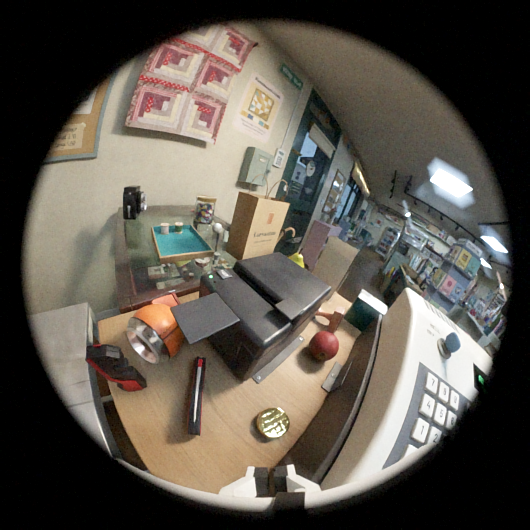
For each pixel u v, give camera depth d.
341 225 3.281
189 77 0.422
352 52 0.380
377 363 0.169
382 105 0.830
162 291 0.306
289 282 0.257
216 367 0.223
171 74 0.355
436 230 3.082
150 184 0.736
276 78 0.748
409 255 3.886
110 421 0.335
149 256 0.974
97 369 0.083
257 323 0.180
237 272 0.267
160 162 0.704
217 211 1.227
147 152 0.611
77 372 0.117
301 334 0.343
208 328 0.152
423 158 1.230
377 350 0.202
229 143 0.940
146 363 0.179
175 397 0.156
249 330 0.169
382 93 0.671
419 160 1.342
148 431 0.097
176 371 0.191
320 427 0.135
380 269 4.701
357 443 0.069
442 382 0.080
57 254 0.418
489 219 0.904
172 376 0.181
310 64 0.671
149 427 0.102
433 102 0.388
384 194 4.464
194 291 0.361
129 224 0.756
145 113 0.426
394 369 0.120
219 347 0.233
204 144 0.826
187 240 0.515
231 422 0.152
